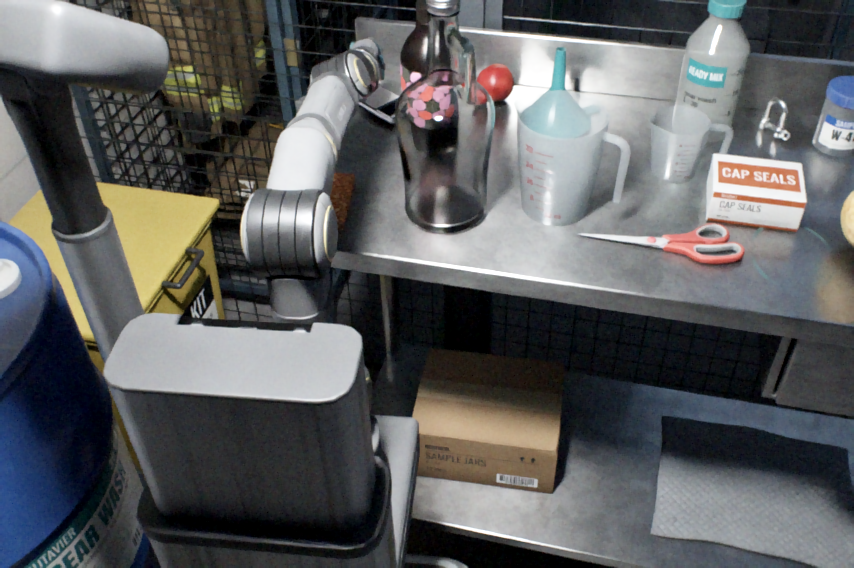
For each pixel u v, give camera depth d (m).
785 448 1.689
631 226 1.171
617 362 2.211
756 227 1.162
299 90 1.848
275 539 0.776
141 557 1.383
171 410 0.688
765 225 1.156
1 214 1.826
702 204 1.204
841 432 1.722
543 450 1.551
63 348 1.119
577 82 1.435
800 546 1.530
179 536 0.782
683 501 1.606
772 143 1.314
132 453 1.767
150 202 1.778
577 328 2.306
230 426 0.693
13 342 1.074
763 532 1.553
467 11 1.420
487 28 1.441
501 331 2.304
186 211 1.752
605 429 1.741
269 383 0.674
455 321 1.910
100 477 1.233
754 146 1.309
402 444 1.202
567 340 2.273
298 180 0.869
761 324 1.052
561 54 1.289
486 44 1.432
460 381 1.673
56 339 1.109
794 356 1.087
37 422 1.070
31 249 1.178
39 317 1.075
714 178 1.162
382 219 1.196
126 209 1.762
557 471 1.668
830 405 1.125
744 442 1.703
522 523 1.585
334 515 0.761
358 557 0.777
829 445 1.692
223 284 2.294
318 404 0.662
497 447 1.566
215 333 0.717
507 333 2.298
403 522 1.117
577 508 1.605
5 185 1.825
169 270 1.623
